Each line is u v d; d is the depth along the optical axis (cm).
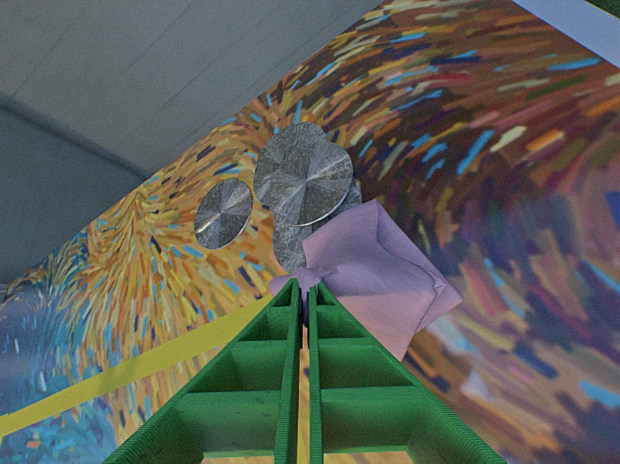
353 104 27.4
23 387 40.6
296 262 24.0
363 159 24.6
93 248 44.7
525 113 19.2
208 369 5.9
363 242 14.4
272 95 34.7
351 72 29.1
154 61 85.4
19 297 53.1
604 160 16.2
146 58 84.0
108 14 72.5
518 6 22.2
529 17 21.5
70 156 96.5
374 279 9.9
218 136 37.7
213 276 28.9
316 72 32.0
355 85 28.2
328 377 7.2
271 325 8.1
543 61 19.8
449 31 24.7
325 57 32.1
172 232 35.3
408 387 5.3
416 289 10.2
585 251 15.2
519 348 15.2
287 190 25.9
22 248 71.8
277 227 25.8
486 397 15.2
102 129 99.5
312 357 6.1
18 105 84.7
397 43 27.3
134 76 87.4
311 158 25.9
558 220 16.3
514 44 21.3
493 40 22.3
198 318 28.0
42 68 78.4
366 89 27.3
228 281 27.7
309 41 94.3
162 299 31.8
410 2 28.3
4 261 67.4
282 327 8.2
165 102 97.8
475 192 19.1
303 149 27.0
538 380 14.4
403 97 24.8
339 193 22.6
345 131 26.8
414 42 26.3
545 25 20.6
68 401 34.0
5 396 42.4
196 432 5.7
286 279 10.8
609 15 19.0
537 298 15.6
